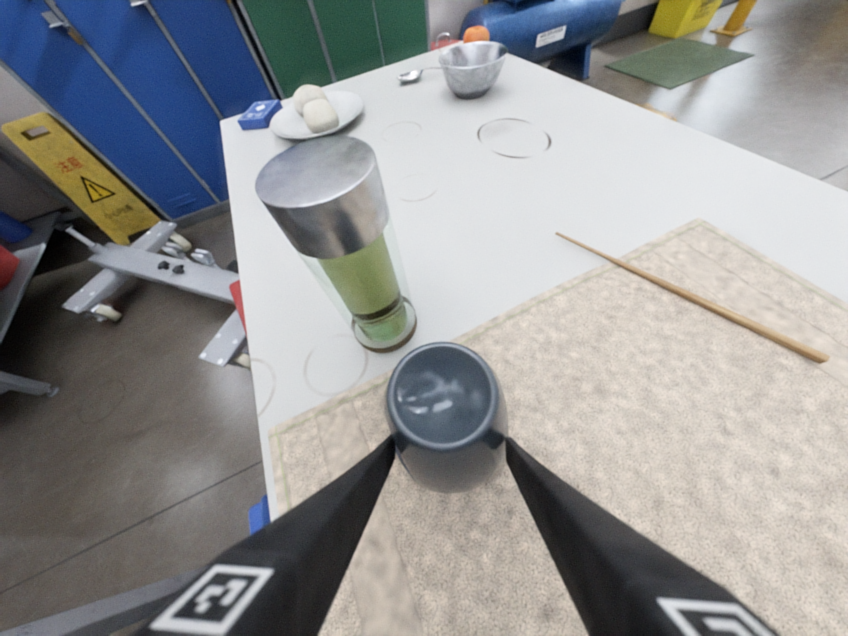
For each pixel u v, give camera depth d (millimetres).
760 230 304
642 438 212
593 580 64
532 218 358
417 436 142
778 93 1717
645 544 64
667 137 413
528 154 433
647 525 185
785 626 156
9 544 908
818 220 302
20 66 1064
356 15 1293
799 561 168
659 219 330
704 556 174
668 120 435
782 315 248
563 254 320
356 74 1478
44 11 1002
